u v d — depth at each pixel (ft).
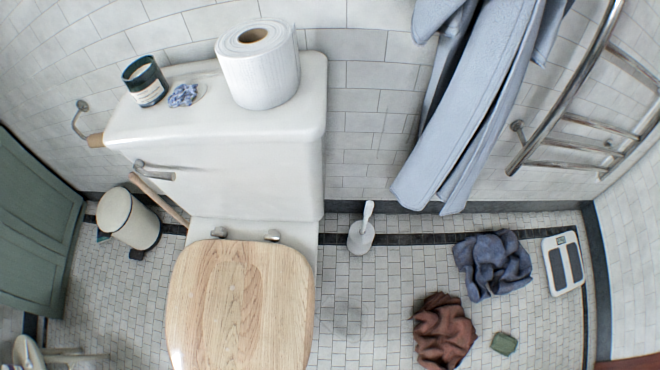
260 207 2.181
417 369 2.763
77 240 3.914
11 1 0.751
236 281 2.068
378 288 3.332
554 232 3.333
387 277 3.388
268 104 1.302
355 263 3.515
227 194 1.999
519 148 2.251
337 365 2.903
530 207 3.417
